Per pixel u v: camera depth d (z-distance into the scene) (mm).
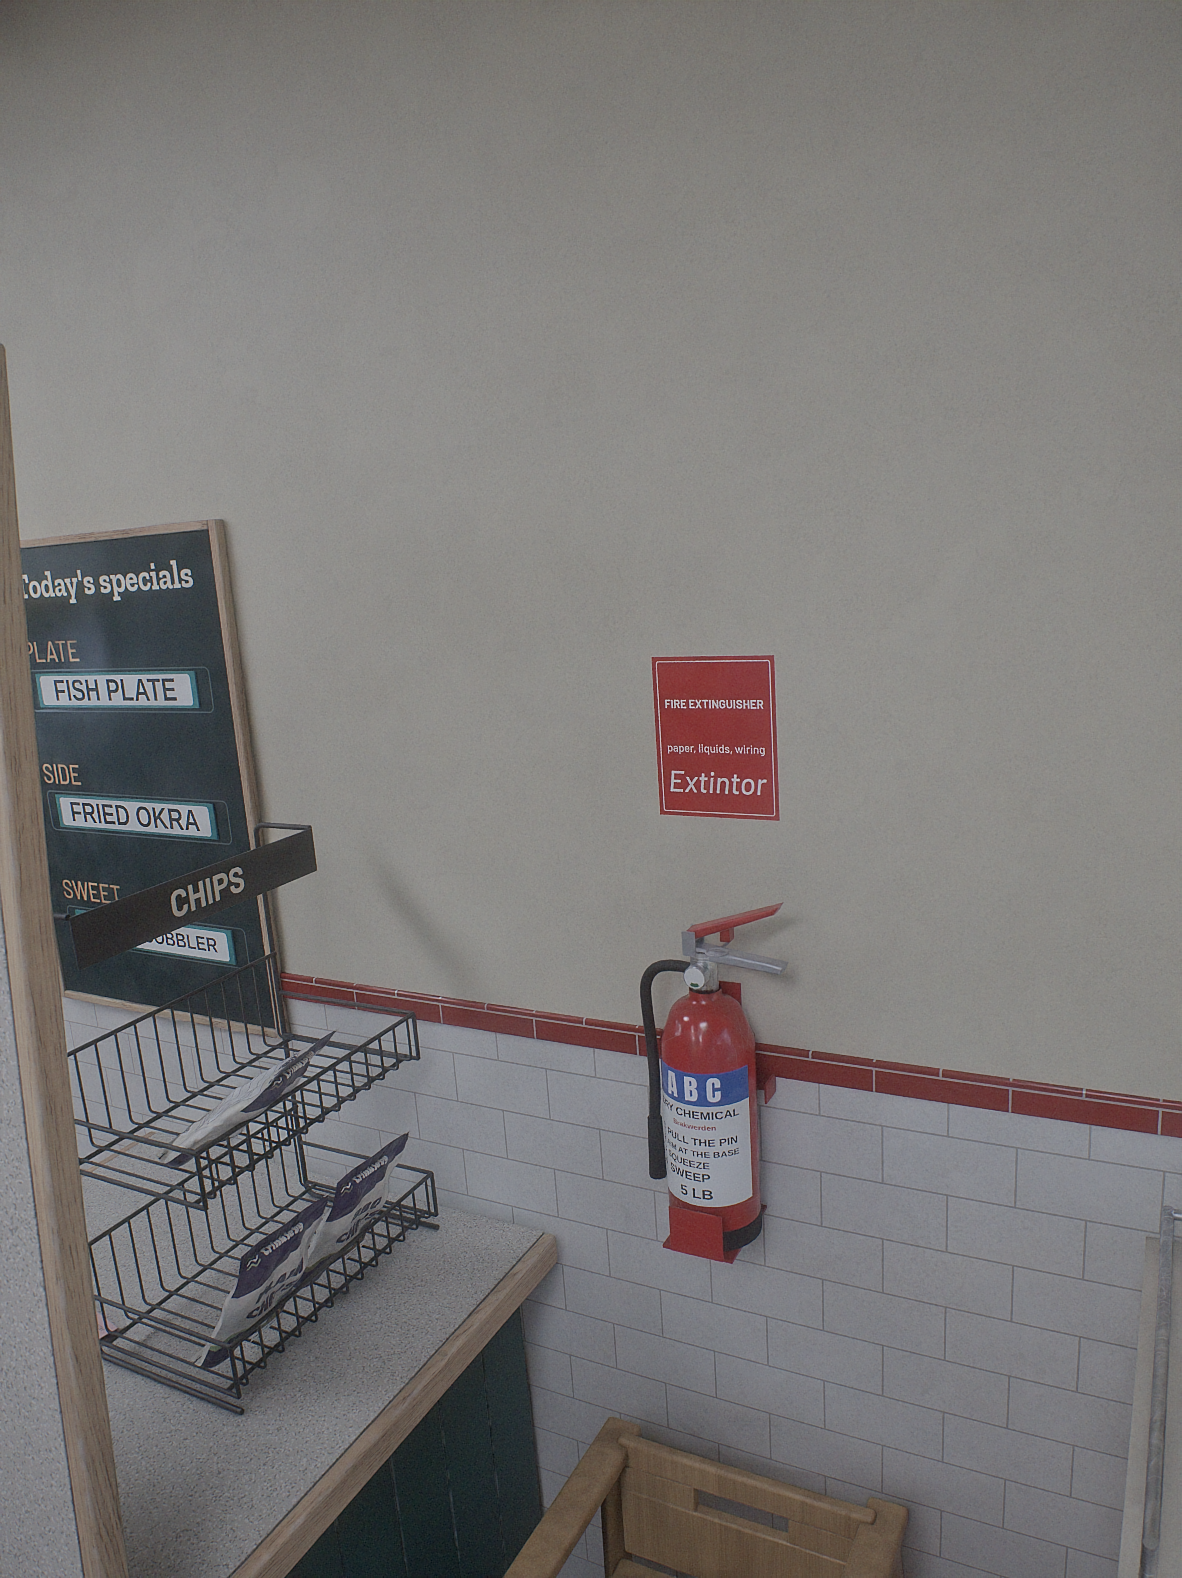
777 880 1327
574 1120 1541
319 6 1345
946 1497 1406
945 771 1211
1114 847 1149
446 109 1301
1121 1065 1193
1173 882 1130
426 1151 1680
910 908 1261
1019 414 1100
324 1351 1363
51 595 1767
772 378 1202
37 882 833
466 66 1278
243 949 1742
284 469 1522
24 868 823
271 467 1531
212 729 1669
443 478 1412
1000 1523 1379
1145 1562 782
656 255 1228
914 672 1203
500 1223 1607
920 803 1231
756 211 1170
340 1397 1284
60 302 1643
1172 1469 909
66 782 1848
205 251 1503
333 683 1564
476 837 1511
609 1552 1463
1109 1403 1280
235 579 1604
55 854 1902
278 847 1483
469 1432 1525
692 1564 1394
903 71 1077
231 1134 1236
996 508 1129
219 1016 1802
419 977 1610
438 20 1281
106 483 1679
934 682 1195
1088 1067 1209
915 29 1064
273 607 1583
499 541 1396
